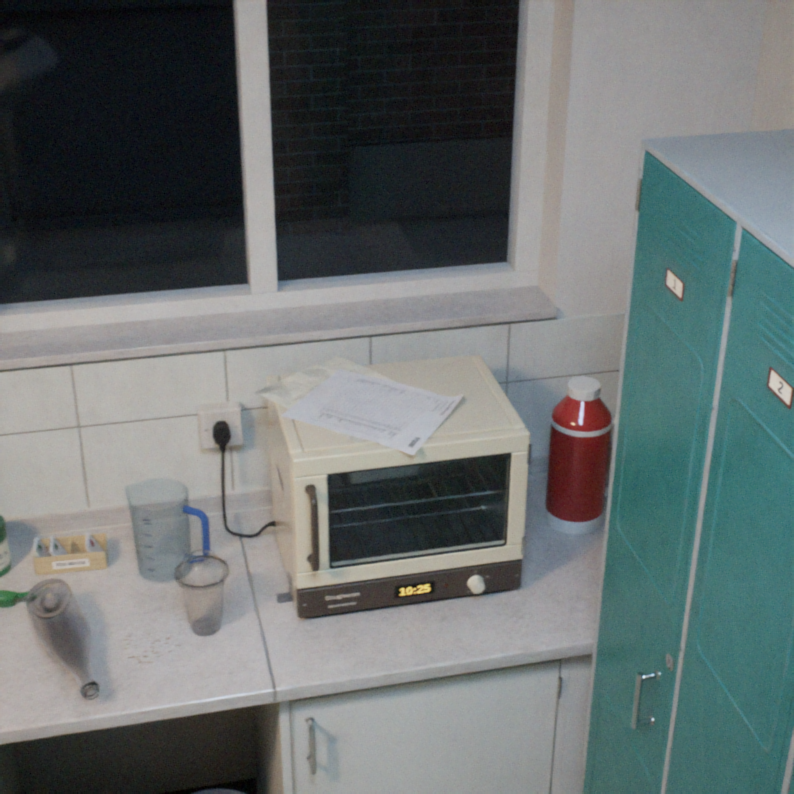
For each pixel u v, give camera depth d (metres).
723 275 1.731
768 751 1.740
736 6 2.608
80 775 3.069
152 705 2.309
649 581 2.092
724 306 1.740
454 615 2.543
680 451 1.924
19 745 2.987
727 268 1.718
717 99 2.691
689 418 1.881
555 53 2.659
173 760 3.115
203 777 3.162
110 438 2.706
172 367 2.666
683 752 2.028
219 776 3.172
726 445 1.774
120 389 2.661
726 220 1.707
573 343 2.869
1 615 2.523
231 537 2.762
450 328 2.787
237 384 2.719
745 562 1.754
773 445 1.645
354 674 2.389
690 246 1.820
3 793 2.672
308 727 2.455
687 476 1.908
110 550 2.715
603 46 2.580
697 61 2.642
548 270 2.838
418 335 2.768
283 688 2.355
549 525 2.815
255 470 2.824
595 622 2.530
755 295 1.651
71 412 2.659
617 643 2.264
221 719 3.093
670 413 1.945
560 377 2.902
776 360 1.615
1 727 2.256
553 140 2.723
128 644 2.453
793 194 1.742
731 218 1.701
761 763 1.768
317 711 2.442
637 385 2.058
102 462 2.727
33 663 2.403
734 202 1.712
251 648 2.448
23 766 3.017
